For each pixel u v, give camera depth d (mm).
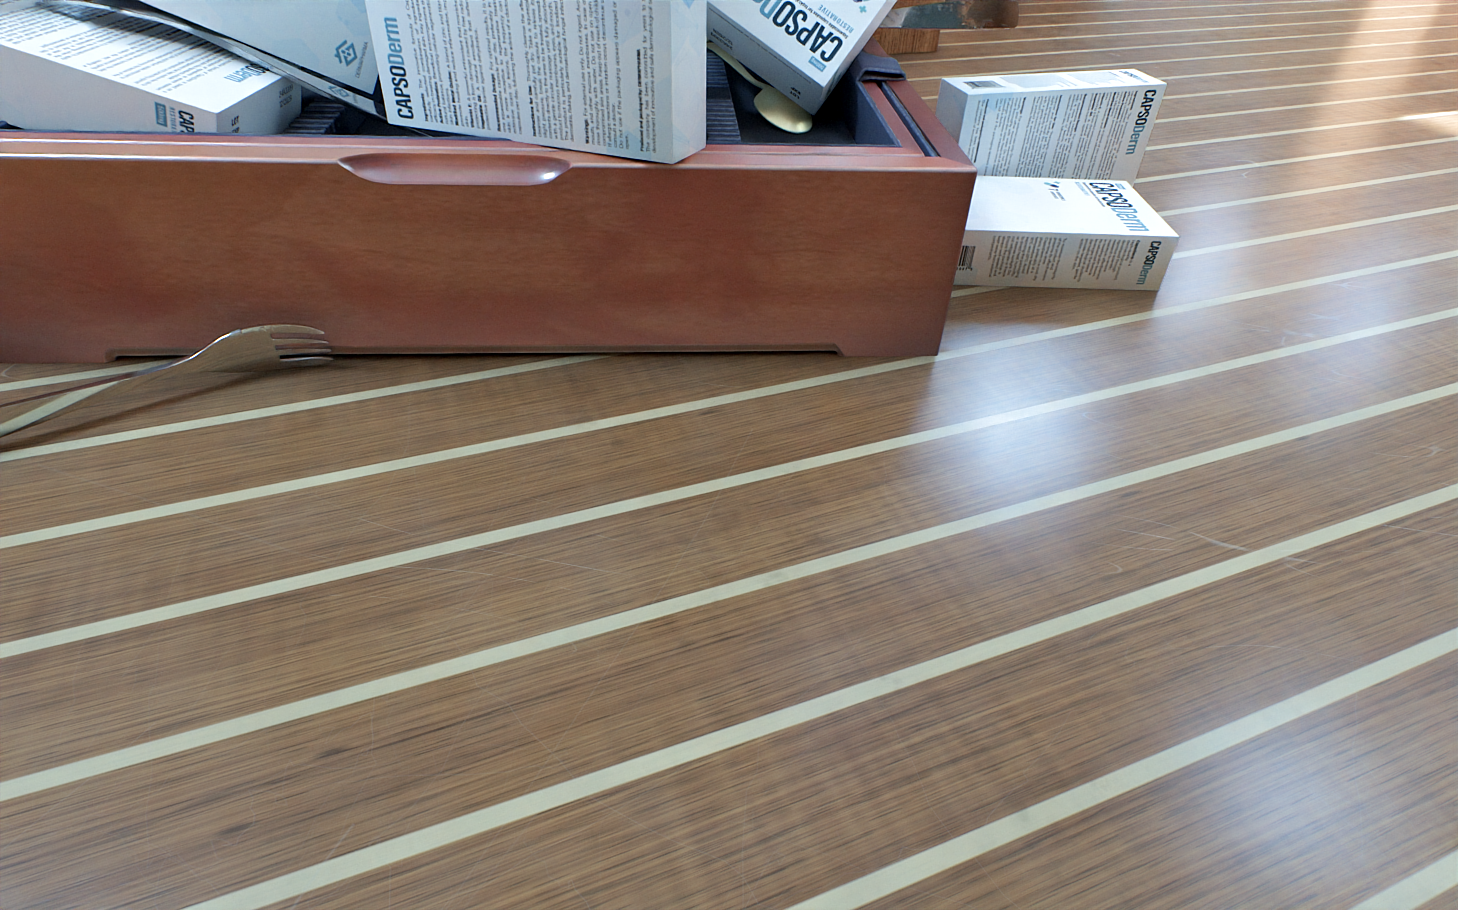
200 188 356
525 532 329
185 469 348
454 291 396
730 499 350
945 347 451
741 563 322
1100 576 326
